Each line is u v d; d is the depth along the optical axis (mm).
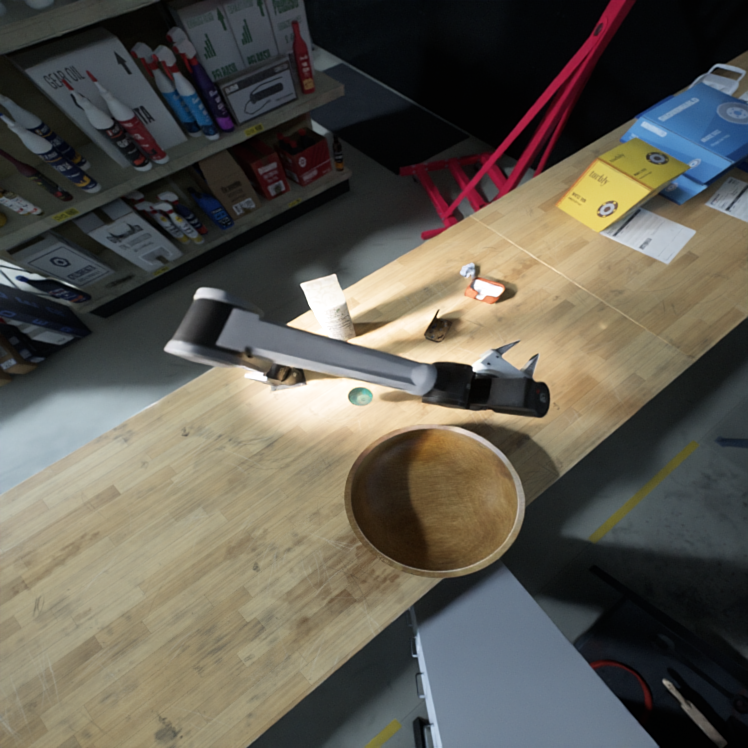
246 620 488
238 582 505
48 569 511
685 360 629
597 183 652
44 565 512
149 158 1072
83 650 476
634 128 704
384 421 589
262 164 1359
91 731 446
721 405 1392
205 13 891
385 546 450
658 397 1404
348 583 504
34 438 1344
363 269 1625
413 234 1699
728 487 1281
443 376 260
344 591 501
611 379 616
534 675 524
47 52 774
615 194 642
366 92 2068
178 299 1567
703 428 1359
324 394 606
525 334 648
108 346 1484
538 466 563
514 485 457
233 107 1057
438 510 524
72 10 683
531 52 1417
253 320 206
